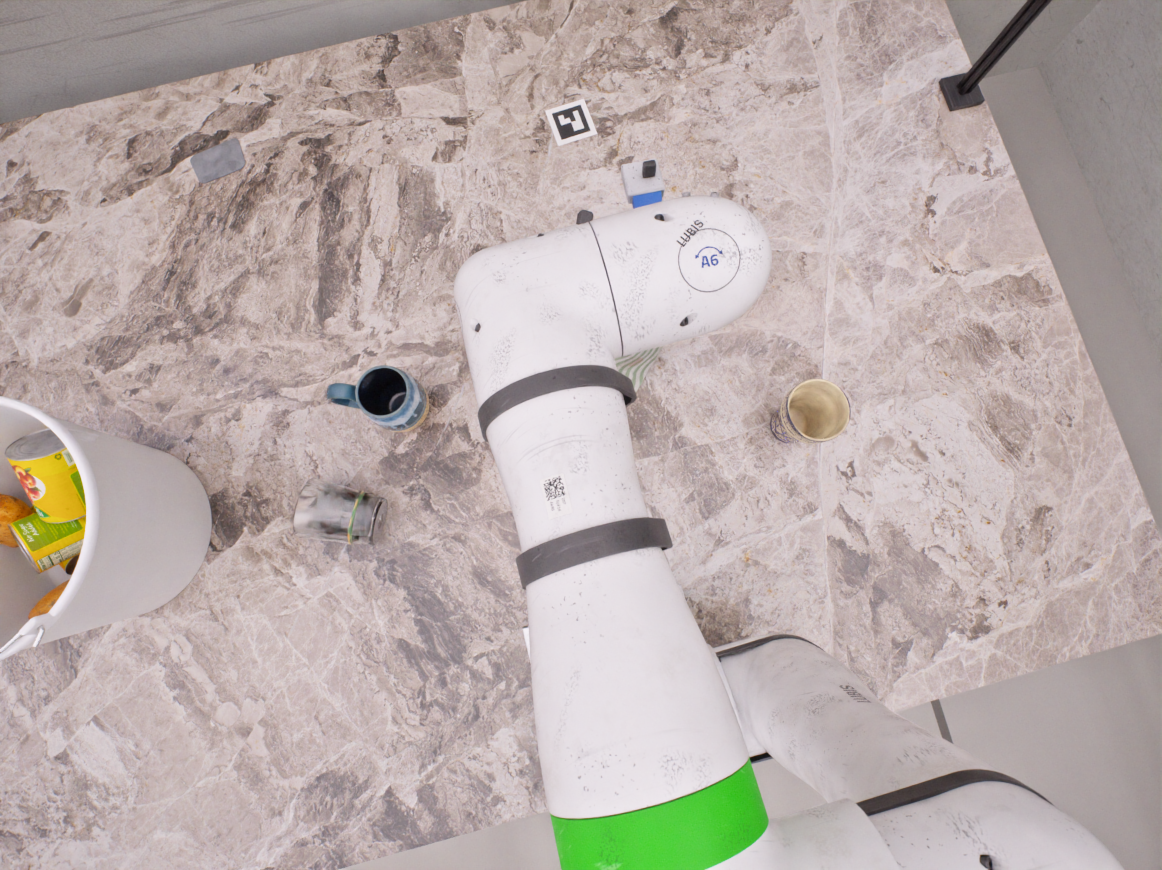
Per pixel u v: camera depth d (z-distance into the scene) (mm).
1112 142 1747
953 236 1080
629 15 1147
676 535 997
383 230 1078
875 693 960
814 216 1085
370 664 965
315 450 1017
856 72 1130
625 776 337
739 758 362
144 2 1036
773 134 1109
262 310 1055
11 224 1079
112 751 943
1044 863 330
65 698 955
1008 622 977
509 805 933
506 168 1098
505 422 425
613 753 342
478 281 453
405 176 1095
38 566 842
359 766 941
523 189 1091
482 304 447
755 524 1000
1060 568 990
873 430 1025
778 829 370
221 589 982
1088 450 1021
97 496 731
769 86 1125
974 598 983
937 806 370
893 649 970
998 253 1075
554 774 362
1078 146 1852
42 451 808
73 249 1072
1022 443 1022
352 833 926
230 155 1098
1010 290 1064
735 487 1010
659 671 359
